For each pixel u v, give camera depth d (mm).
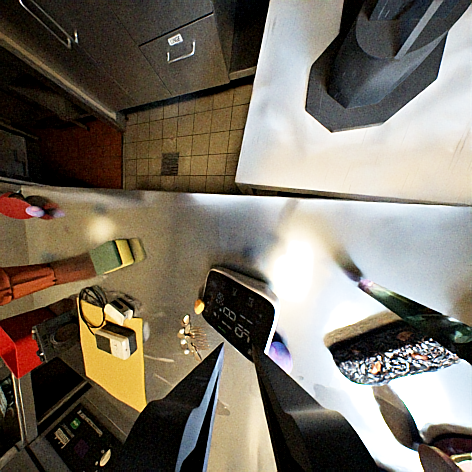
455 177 213
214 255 216
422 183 226
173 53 750
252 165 318
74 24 678
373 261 147
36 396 1104
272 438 60
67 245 374
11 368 386
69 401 1329
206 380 65
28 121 1737
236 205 195
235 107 1021
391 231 140
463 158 209
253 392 217
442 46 199
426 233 131
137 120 1364
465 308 127
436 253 130
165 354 280
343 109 245
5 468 677
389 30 168
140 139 1376
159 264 260
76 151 1775
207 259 221
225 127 1063
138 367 315
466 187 210
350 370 148
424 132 220
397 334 140
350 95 224
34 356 383
